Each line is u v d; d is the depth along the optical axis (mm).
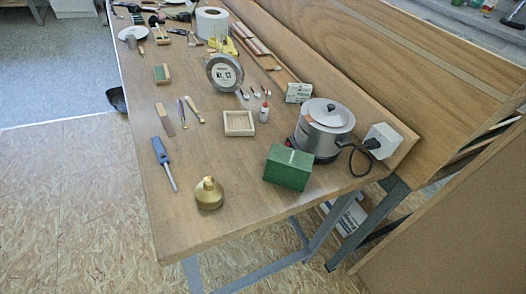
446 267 822
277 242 1430
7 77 2158
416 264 927
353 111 822
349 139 654
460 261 775
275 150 626
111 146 1770
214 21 1139
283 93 961
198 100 870
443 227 798
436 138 642
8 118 1836
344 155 767
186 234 540
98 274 1213
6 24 2792
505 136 601
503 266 673
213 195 563
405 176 752
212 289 1227
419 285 939
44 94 2064
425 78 630
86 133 1826
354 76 833
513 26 1817
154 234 532
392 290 1074
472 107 554
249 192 633
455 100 581
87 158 1675
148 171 641
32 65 2321
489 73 513
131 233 1367
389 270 1060
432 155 662
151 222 549
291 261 1208
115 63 2510
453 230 771
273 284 1275
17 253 1234
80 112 1969
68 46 2627
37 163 1602
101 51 2637
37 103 1981
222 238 558
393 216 1646
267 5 1209
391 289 1078
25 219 1351
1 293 1117
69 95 2093
